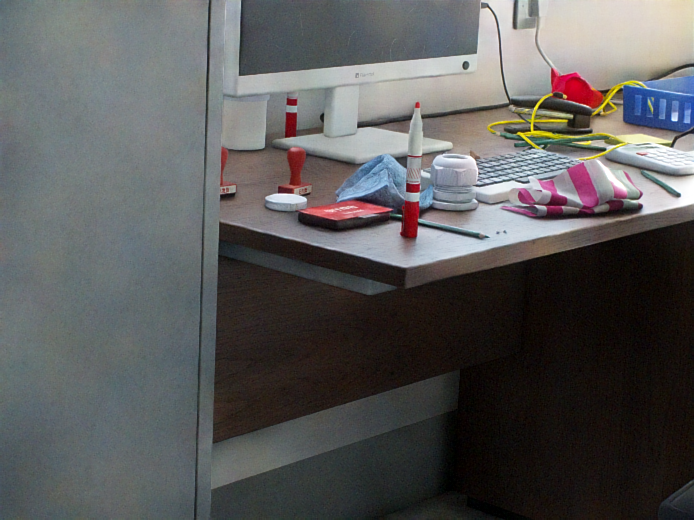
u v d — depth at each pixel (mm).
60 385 1905
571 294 2974
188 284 2021
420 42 2679
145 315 1979
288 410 2637
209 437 2095
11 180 1803
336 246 1992
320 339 2661
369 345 2751
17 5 1766
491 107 3067
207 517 2120
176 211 1984
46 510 1925
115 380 1964
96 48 1853
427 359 2869
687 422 2855
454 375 3240
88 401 1940
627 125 2969
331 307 2665
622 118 3044
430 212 2199
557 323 3003
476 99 3131
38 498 1913
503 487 3134
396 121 2885
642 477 2930
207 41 1975
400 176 2195
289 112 2654
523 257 2070
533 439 3073
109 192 1905
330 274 2036
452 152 2631
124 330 1960
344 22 2543
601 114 3048
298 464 2958
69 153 1853
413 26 2659
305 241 2010
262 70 2437
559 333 3003
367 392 2770
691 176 2528
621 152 2602
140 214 1945
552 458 3051
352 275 2013
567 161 2484
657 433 2897
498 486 3142
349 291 2690
